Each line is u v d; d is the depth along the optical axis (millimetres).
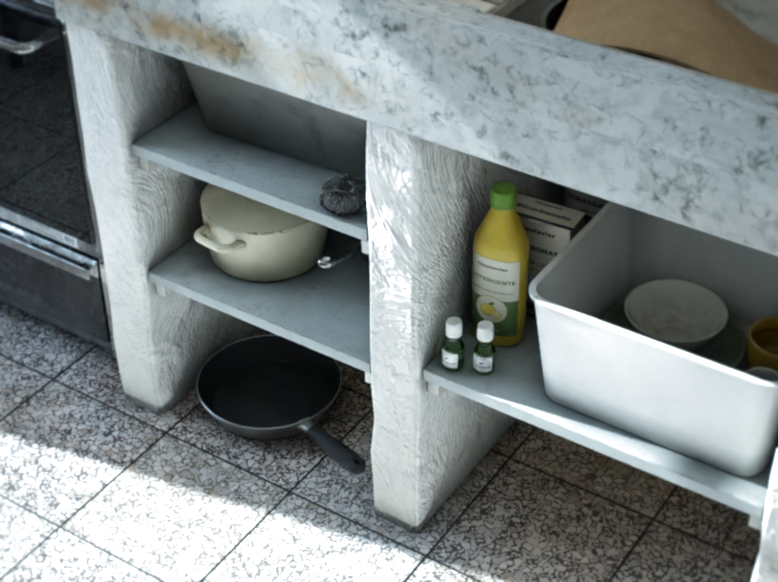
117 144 2180
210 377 2528
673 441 1928
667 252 2162
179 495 2342
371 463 2393
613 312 2127
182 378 2509
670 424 1912
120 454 2417
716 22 1795
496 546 2248
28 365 2597
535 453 2408
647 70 1612
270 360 2590
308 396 2516
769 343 2076
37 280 2532
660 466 1921
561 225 2054
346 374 2568
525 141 1739
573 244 2001
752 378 1780
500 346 2117
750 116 1555
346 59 1829
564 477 2363
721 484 1894
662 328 2104
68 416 2491
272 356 2589
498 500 2325
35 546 2259
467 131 1781
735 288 2125
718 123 1581
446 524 2285
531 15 1884
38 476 2379
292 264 2278
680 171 1640
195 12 1933
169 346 2449
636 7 1804
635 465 1945
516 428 2455
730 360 2041
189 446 2430
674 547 2243
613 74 1623
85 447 2431
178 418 2484
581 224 2079
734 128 1573
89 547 2256
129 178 2211
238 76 1950
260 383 2544
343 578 2201
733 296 2133
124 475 2378
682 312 2111
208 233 2287
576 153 1707
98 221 2308
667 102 1603
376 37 1784
